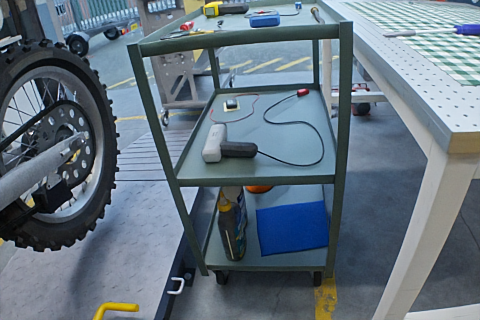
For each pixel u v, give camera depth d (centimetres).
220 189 120.4
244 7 84.0
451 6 116.3
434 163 36.1
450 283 87.0
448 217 37.6
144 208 112.6
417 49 55.5
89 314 75.4
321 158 73.2
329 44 153.4
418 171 138.6
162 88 204.7
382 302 58.1
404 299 50.8
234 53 365.9
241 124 94.3
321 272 92.9
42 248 74.5
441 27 74.2
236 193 93.7
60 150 73.6
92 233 103.7
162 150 65.2
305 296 94.8
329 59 158.2
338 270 101.2
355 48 78.7
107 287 83.2
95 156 104.5
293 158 75.6
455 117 31.4
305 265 87.4
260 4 96.0
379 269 98.3
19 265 92.3
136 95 284.6
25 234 65.9
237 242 87.2
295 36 48.7
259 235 99.8
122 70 383.4
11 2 224.5
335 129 182.1
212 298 98.8
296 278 101.4
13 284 85.0
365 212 122.3
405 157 149.5
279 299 95.4
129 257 92.8
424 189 39.5
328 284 97.2
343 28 46.0
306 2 93.6
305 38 48.7
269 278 103.0
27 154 78.7
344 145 58.9
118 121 237.1
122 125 229.2
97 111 102.6
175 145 171.9
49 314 75.3
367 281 95.3
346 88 52.0
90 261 92.4
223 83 227.5
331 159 73.2
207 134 91.8
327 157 74.1
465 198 117.8
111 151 108.6
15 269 90.7
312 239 95.0
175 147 169.1
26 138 78.4
